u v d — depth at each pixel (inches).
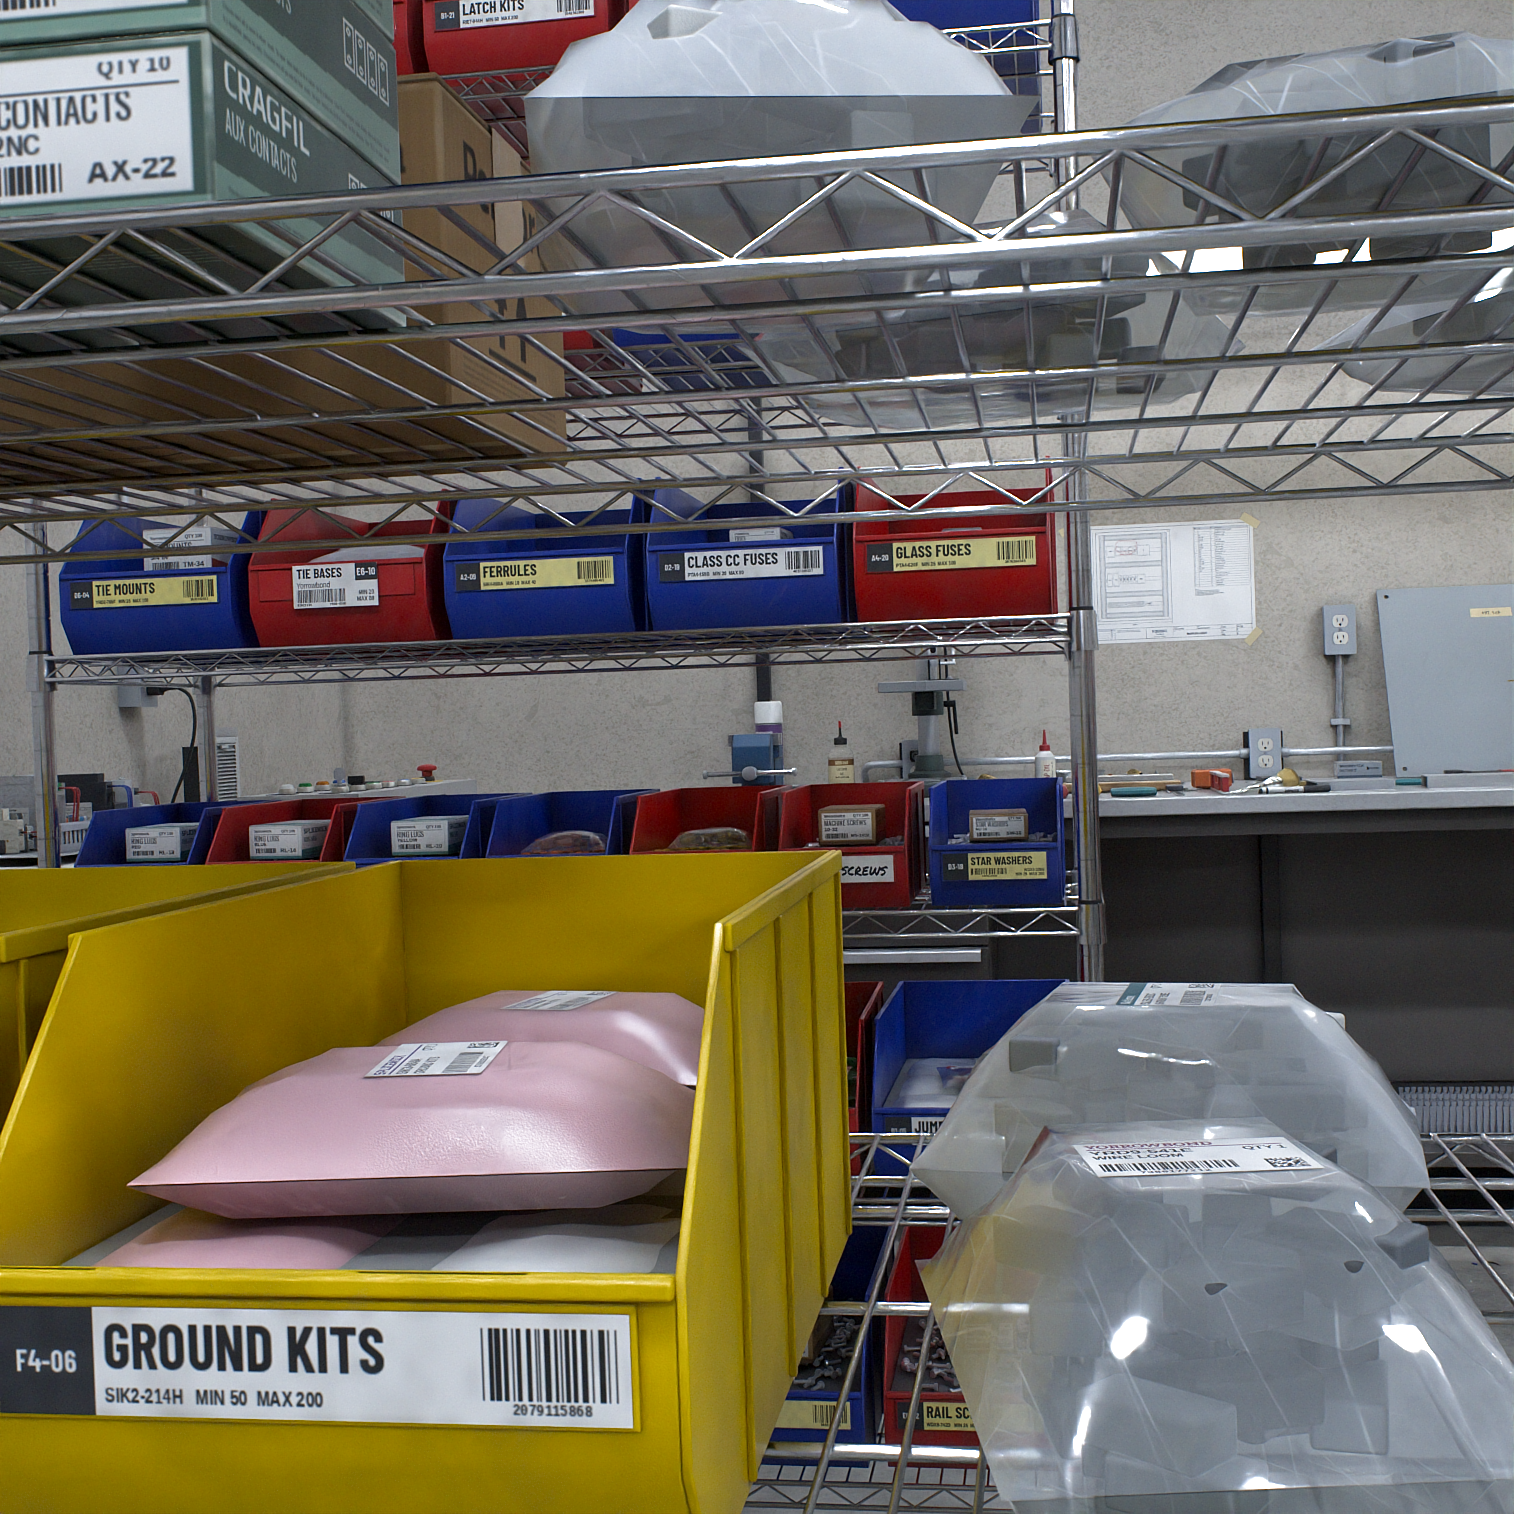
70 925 25.44
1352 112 17.73
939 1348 86.87
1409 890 169.77
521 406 31.24
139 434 32.32
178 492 42.26
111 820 89.58
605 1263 21.79
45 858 85.84
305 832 86.60
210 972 27.23
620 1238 22.77
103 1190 24.02
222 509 44.62
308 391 33.40
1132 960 173.69
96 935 24.05
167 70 20.09
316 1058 25.25
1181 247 18.02
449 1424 19.94
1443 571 172.00
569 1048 25.25
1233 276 23.61
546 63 82.55
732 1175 22.53
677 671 183.13
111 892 36.23
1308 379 173.40
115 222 19.64
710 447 36.83
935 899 80.80
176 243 21.22
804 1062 29.06
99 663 91.36
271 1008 29.29
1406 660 169.75
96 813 88.15
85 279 22.37
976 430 36.05
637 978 34.62
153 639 85.94
